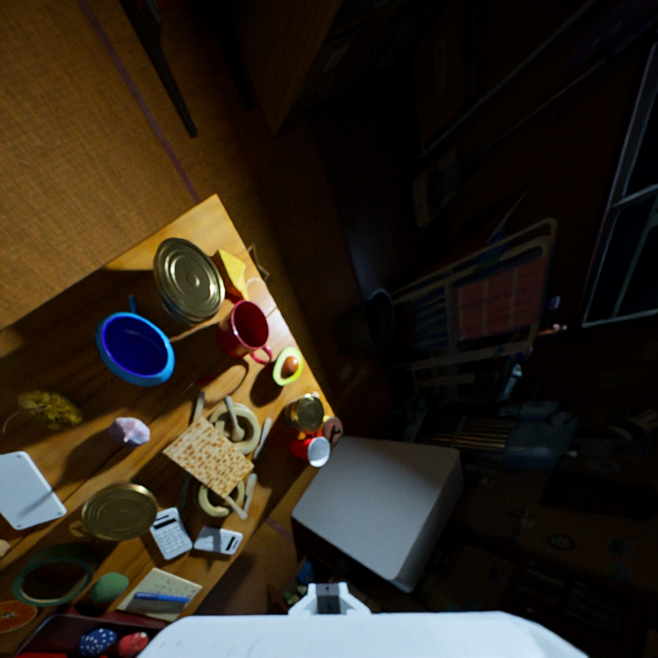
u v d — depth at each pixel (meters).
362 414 1.897
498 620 0.100
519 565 1.560
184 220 0.373
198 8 0.758
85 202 0.714
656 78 1.122
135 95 0.721
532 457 1.399
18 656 0.369
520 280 1.074
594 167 1.337
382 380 1.951
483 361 2.351
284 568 1.774
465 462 2.121
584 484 1.800
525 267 1.029
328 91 1.014
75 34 0.629
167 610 0.527
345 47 0.869
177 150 0.812
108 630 0.438
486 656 0.084
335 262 1.350
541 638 0.087
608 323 1.792
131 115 0.727
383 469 1.345
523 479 2.121
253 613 1.682
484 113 1.414
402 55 1.277
